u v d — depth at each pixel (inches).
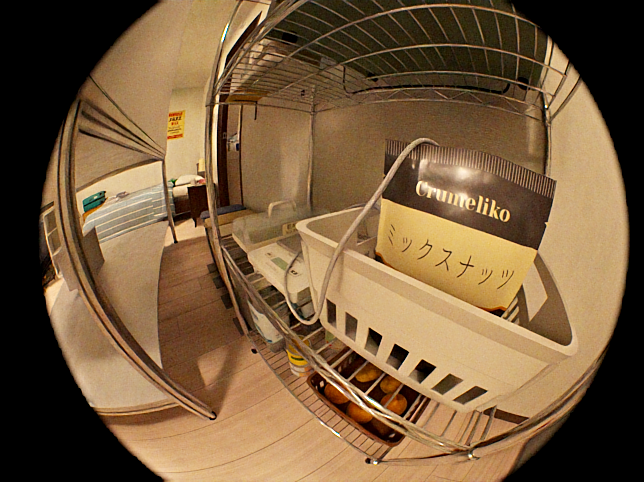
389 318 4.41
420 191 4.53
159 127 24.48
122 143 8.14
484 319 2.37
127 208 46.66
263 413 14.64
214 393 15.22
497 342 2.30
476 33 2.27
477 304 3.71
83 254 2.86
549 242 7.07
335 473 7.75
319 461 9.35
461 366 3.07
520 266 2.99
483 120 8.78
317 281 6.36
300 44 6.35
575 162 3.47
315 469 8.20
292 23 4.24
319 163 22.40
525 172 2.50
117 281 17.50
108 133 4.44
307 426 13.91
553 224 6.58
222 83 7.38
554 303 2.42
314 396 18.09
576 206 4.40
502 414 8.48
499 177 3.08
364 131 16.67
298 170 25.78
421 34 4.15
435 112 11.31
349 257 4.49
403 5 2.17
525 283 9.08
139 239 34.05
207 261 45.01
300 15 3.66
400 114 13.50
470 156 3.47
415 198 4.66
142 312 14.81
